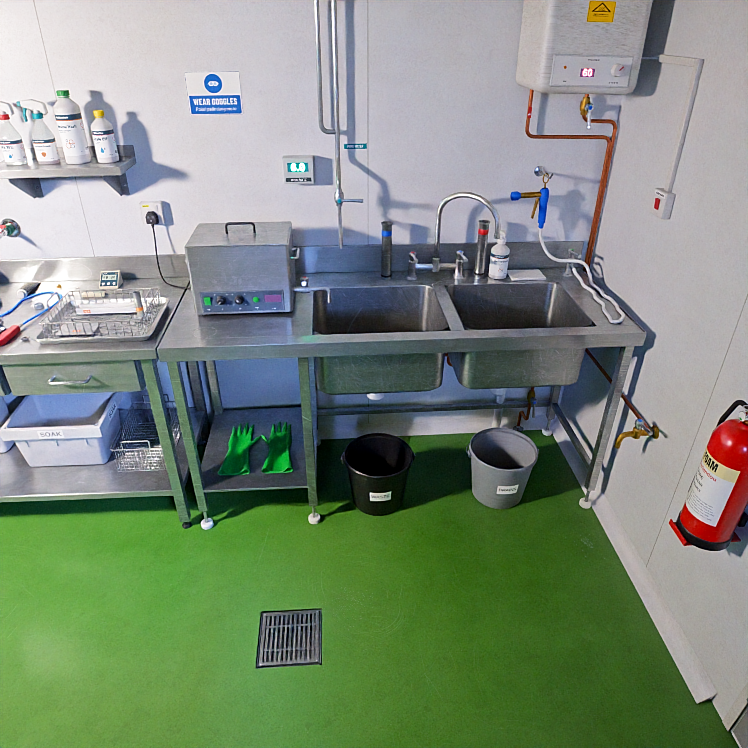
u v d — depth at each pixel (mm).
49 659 1891
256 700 1791
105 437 2382
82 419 2562
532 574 2215
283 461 2428
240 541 2347
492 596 2129
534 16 1899
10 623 2002
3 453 2462
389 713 1761
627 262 2245
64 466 2396
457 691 1821
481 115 2221
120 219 2318
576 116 2249
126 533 2374
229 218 2354
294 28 2017
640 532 2215
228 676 1857
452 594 2137
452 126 2235
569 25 1815
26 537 2345
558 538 2370
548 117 2244
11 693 1787
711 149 1708
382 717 1750
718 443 1482
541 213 2350
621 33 1837
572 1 1779
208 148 2205
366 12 2009
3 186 2211
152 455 2461
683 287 1885
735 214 1618
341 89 2134
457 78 2145
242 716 1747
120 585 2153
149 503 2524
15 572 2192
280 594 2131
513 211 2434
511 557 2286
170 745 1669
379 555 2292
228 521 2440
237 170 2257
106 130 2024
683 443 1917
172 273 2434
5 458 2434
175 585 2158
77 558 2258
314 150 2242
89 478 2336
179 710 1759
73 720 1722
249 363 2718
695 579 1866
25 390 1991
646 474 2160
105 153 2056
